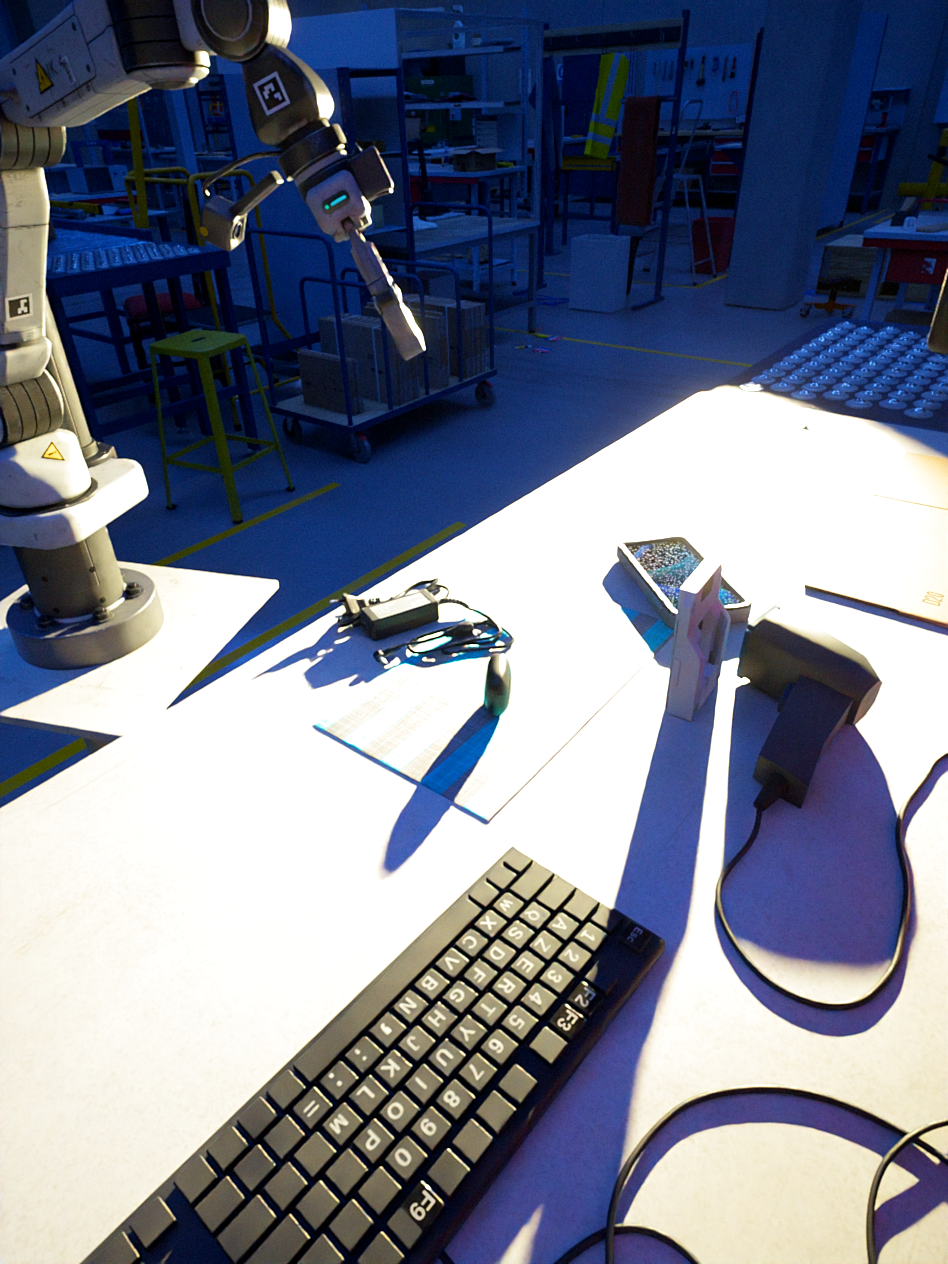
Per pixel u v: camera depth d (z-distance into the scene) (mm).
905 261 4288
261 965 536
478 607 904
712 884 580
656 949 522
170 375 3954
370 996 494
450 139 13089
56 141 644
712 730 720
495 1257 399
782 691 736
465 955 519
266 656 837
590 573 964
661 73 11391
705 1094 456
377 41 4014
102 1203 425
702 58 10976
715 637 755
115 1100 467
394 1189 407
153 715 874
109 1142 449
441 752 704
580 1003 486
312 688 789
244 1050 489
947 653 808
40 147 638
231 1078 475
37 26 9721
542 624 871
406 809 650
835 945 537
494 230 4973
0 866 614
